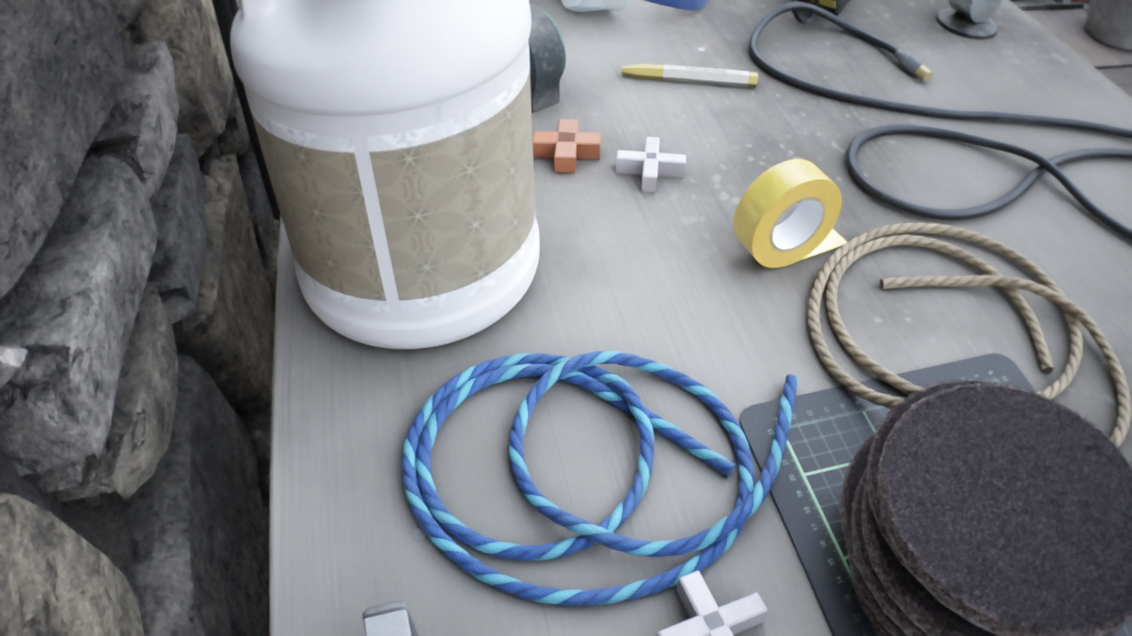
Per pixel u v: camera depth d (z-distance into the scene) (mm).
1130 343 487
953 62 732
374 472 431
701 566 385
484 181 423
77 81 464
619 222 570
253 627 624
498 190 436
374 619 328
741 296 519
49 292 421
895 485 338
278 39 366
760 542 400
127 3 594
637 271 536
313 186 405
